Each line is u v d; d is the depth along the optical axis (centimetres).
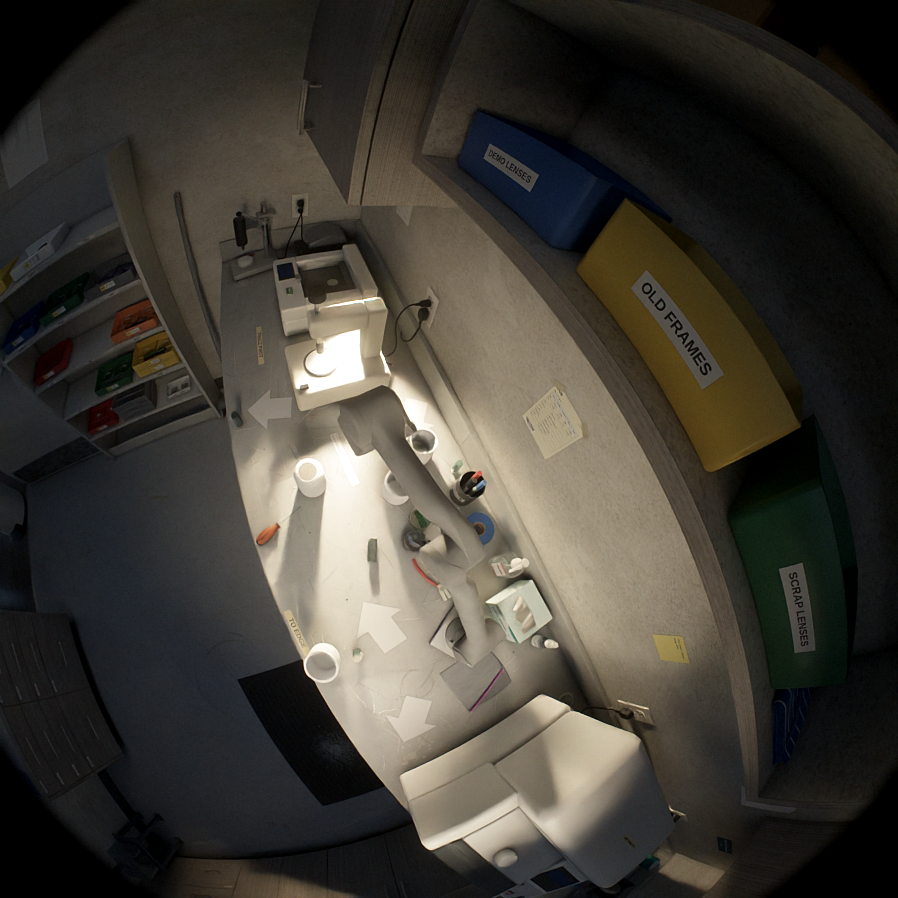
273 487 72.1
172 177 50.7
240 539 134.7
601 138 26.6
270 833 56.0
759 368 12.6
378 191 34.8
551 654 75.0
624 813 25.1
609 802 26.5
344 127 28.0
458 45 14.4
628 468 46.5
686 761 37.4
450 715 60.7
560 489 63.0
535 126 27.5
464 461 92.4
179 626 102.1
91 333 68.7
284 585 63.5
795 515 11.8
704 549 15.9
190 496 132.2
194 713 82.7
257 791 71.7
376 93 20.4
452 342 82.5
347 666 59.9
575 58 16.6
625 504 48.8
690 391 17.4
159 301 77.4
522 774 38.1
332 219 109.1
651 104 17.9
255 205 83.4
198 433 146.7
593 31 9.8
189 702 84.7
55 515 82.6
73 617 67.0
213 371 147.5
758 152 11.9
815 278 13.8
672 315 16.9
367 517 77.2
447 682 64.7
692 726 37.6
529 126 27.4
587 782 29.6
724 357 14.5
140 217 51.3
